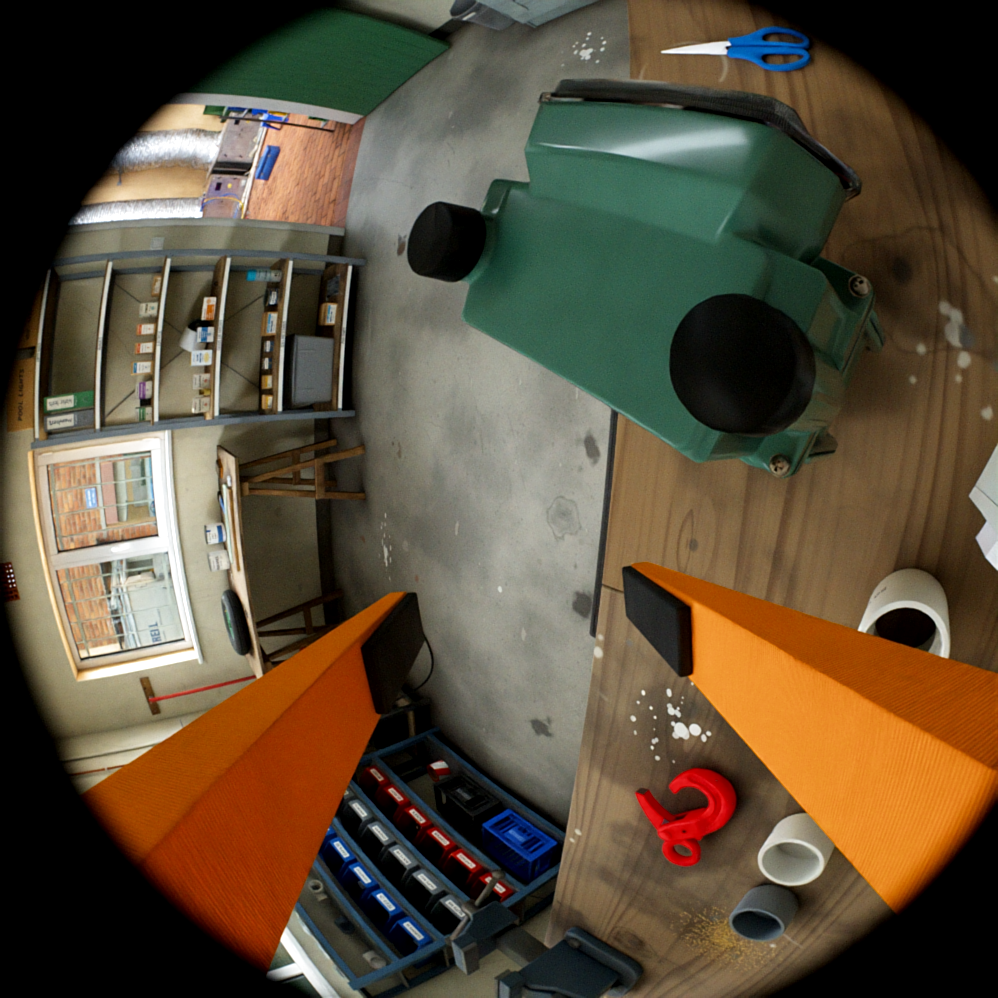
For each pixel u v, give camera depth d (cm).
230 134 434.1
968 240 17.5
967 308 19.0
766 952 30.5
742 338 9.7
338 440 282.6
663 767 39.4
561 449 162.8
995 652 19.5
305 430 280.9
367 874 142.8
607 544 41.3
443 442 206.9
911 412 23.3
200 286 207.5
